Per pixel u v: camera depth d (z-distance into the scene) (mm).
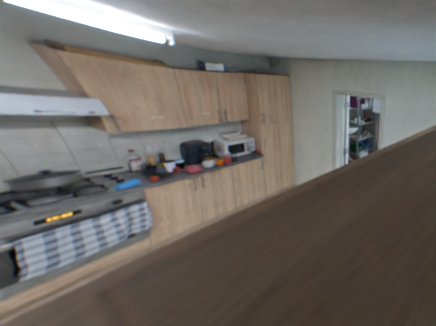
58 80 2845
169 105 3032
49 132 2874
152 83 2910
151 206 2919
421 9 552
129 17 1419
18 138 2824
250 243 189
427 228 217
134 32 1441
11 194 2626
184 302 151
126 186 2749
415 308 145
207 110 3332
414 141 493
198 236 200
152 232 3000
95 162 3040
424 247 193
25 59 2774
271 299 147
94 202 2659
